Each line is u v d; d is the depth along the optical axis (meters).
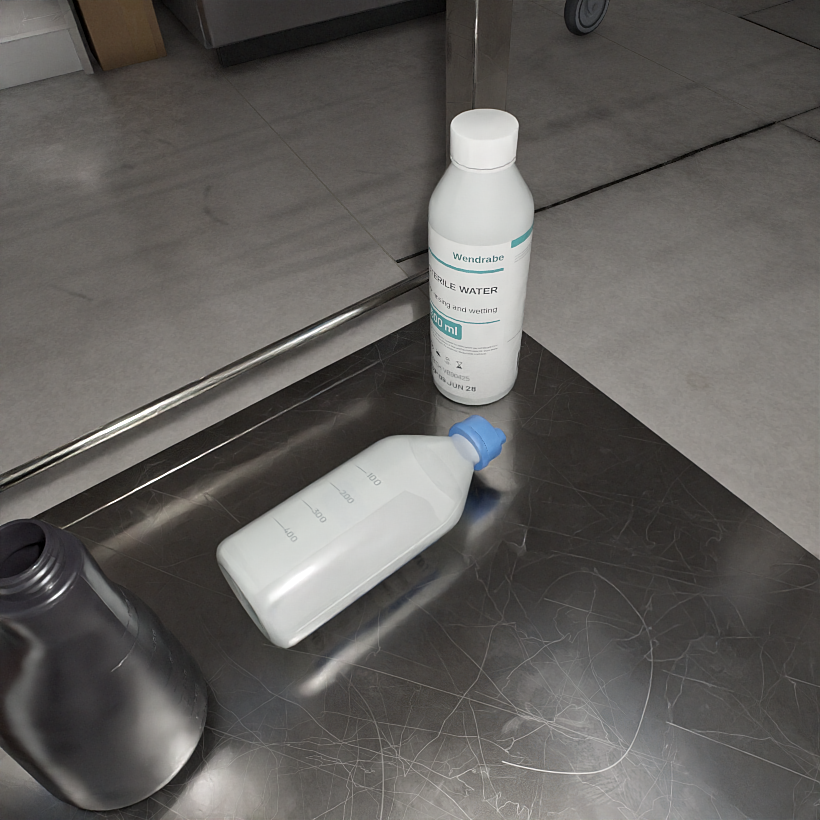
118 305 1.032
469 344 0.473
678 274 1.023
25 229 1.177
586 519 0.451
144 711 0.305
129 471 0.494
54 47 1.553
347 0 1.554
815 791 0.343
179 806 0.351
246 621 0.415
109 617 0.266
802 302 0.970
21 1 1.424
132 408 0.892
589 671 0.387
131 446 0.850
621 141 1.285
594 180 1.199
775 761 0.353
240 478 0.486
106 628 0.265
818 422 0.828
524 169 1.235
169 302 1.031
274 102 1.453
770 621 0.401
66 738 0.284
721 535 0.439
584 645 0.397
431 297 0.473
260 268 1.077
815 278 1.003
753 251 1.051
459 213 0.407
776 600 0.409
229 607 0.422
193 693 0.348
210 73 1.564
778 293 0.985
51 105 1.490
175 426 0.869
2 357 0.967
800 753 0.355
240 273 1.070
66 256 1.120
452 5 0.424
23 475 0.430
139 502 0.476
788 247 1.054
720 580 0.419
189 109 1.449
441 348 0.492
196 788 0.356
